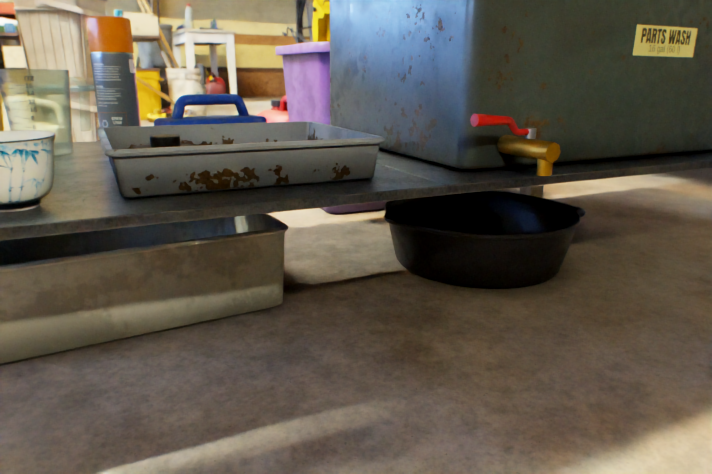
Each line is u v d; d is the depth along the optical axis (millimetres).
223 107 5556
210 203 523
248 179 580
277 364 690
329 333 773
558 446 543
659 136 833
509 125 642
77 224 464
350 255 1103
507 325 803
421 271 976
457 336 768
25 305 673
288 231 1265
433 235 920
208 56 7626
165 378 656
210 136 766
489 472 507
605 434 562
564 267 1047
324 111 1321
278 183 597
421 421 580
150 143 673
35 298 676
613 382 657
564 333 780
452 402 614
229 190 579
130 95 874
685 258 1106
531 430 567
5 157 455
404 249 995
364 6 871
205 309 795
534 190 1450
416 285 951
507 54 670
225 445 540
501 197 1199
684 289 945
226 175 568
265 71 8019
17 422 571
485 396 626
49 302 686
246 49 7823
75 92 1771
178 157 539
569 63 717
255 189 588
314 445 541
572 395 630
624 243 1200
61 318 698
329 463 516
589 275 1007
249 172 577
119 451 530
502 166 716
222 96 910
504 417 588
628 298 905
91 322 719
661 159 827
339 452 531
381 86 852
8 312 666
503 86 681
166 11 7249
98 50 839
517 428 570
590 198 1634
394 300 887
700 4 795
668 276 1006
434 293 917
